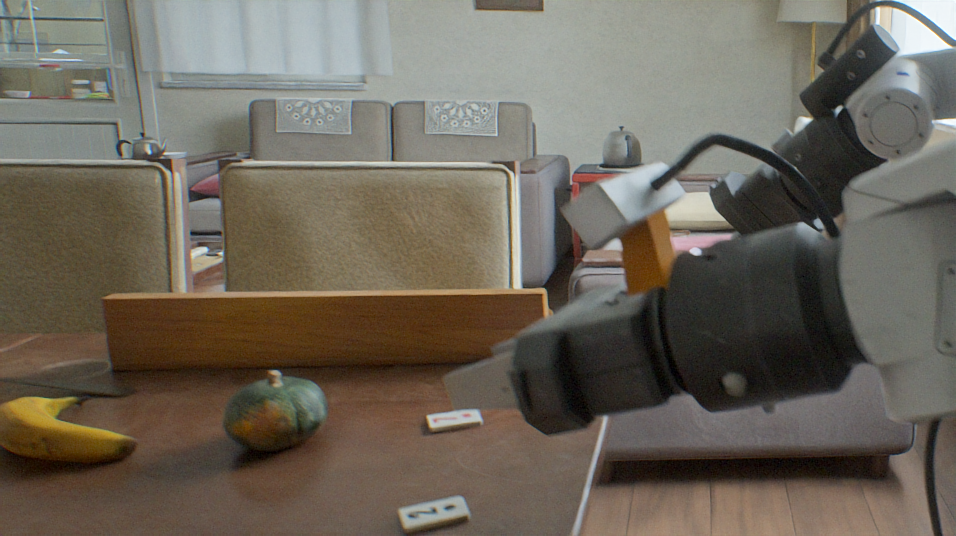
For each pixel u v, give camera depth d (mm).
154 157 3962
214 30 4286
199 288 2273
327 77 4539
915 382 392
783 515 2067
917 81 741
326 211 1271
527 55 4529
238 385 822
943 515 2080
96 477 640
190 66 4347
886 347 394
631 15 4530
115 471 650
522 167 3760
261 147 4191
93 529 570
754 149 464
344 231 1275
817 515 2070
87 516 586
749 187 825
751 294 405
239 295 858
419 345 883
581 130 4629
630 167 3901
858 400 2152
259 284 1271
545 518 594
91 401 779
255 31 4304
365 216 1277
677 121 4660
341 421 745
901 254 397
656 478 2239
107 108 4420
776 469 2300
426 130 4234
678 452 2146
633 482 2216
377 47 4376
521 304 886
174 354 857
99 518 584
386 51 4399
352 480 642
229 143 4500
